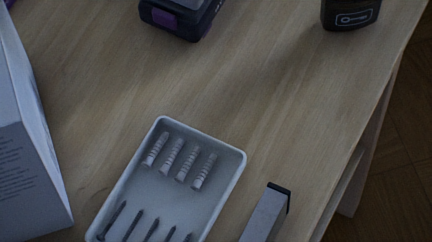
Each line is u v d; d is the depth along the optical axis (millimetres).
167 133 879
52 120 902
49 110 908
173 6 908
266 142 882
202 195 855
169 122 882
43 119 867
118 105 908
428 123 1754
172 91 913
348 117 892
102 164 878
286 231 838
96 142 889
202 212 847
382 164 1717
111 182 868
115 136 891
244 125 892
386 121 1759
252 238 784
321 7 918
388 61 920
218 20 951
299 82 912
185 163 861
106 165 877
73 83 922
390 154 1726
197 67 925
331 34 938
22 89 734
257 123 892
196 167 869
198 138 880
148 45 940
